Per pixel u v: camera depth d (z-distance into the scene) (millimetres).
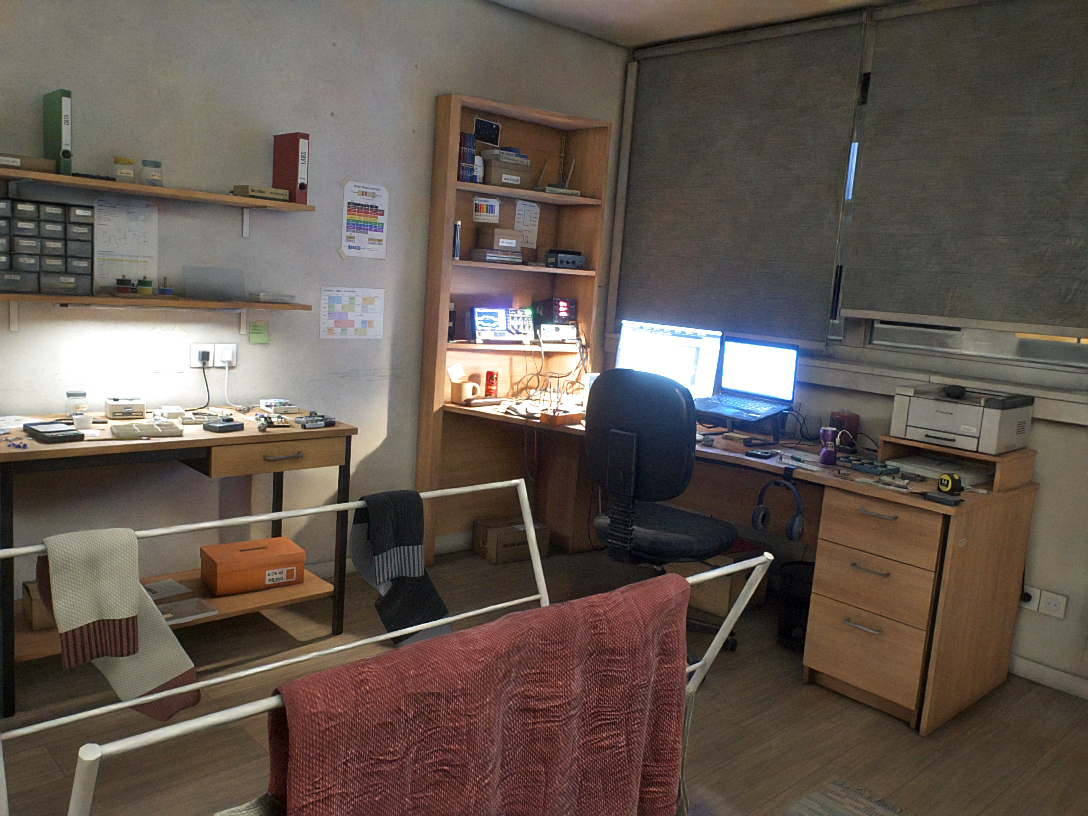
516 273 4181
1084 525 3096
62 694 2613
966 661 2892
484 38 3871
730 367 3663
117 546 923
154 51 2968
